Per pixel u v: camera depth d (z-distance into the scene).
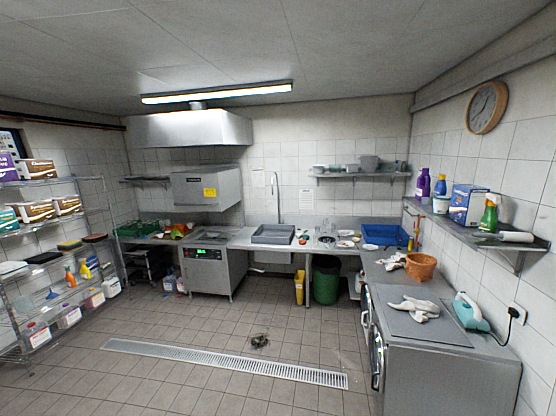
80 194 2.973
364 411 1.801
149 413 1.856
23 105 2.498
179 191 2.843
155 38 1.214
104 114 3.312
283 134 3.110
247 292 3.341
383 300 1.688
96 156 3.199
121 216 3.588
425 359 1.327
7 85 2.044
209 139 2.344
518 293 1.239
